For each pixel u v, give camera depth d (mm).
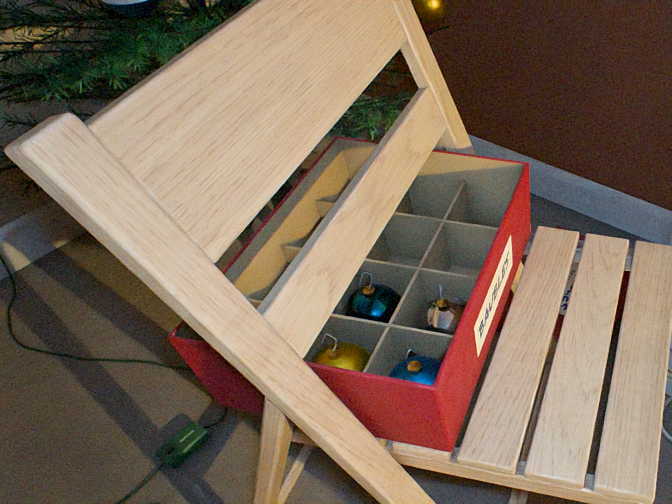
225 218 378
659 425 545
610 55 1134
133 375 1099
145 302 1220
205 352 475
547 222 1414
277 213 581
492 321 593
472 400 1075
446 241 644
